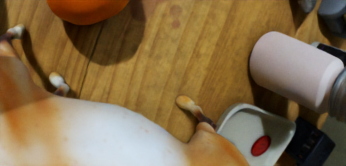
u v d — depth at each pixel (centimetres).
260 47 17.7
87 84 15.3
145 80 16.8
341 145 26.0
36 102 5.4
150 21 15.3
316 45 20.9
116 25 14.6
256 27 18.6
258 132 23.0
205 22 16.8
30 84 5.9
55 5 9.2
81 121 5.6
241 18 17.7
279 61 15.6
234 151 9.2
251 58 18.5
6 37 8.0
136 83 16.6
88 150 5.0
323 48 19.7
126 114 6.8
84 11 9.6
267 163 25.6
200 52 17.5
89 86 15.4
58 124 5.1
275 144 25.2
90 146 5.1
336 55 17.8
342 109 10.5
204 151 7.9
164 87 17.5
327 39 23.2
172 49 16.7
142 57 16.1
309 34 21.5
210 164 7.0
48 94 6.4
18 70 5.7
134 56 15.8
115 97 16.4
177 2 15.5
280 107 23.5
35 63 13.3
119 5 10.6
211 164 7.0
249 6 17.6
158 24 15.6
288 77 14.7
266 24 18.8
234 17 17.5
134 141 5.9
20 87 5.3
